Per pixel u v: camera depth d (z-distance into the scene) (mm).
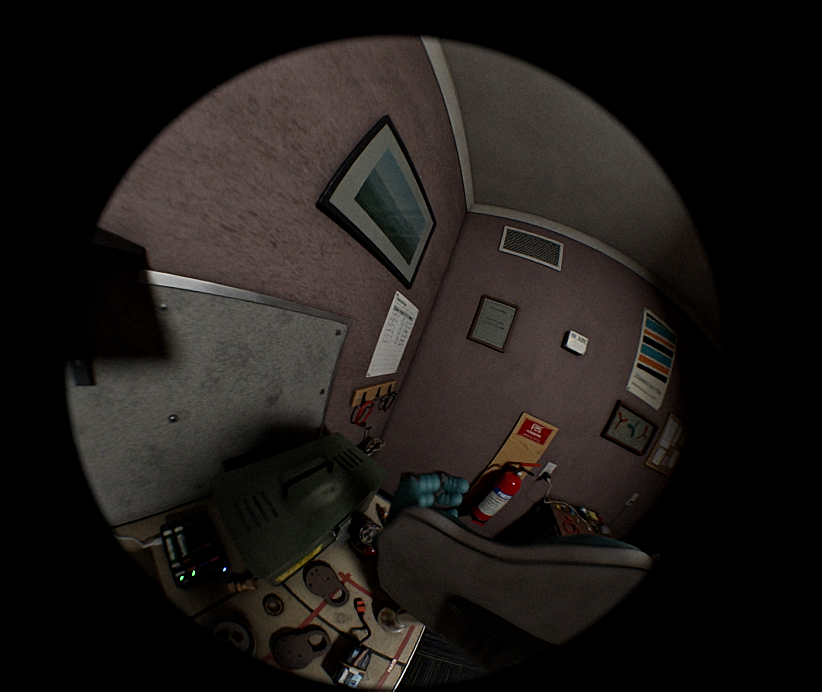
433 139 271
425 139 253
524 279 710
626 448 378
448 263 895
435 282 836
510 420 770
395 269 468
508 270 746
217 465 192
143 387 72
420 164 313
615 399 462
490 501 648
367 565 194
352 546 221
